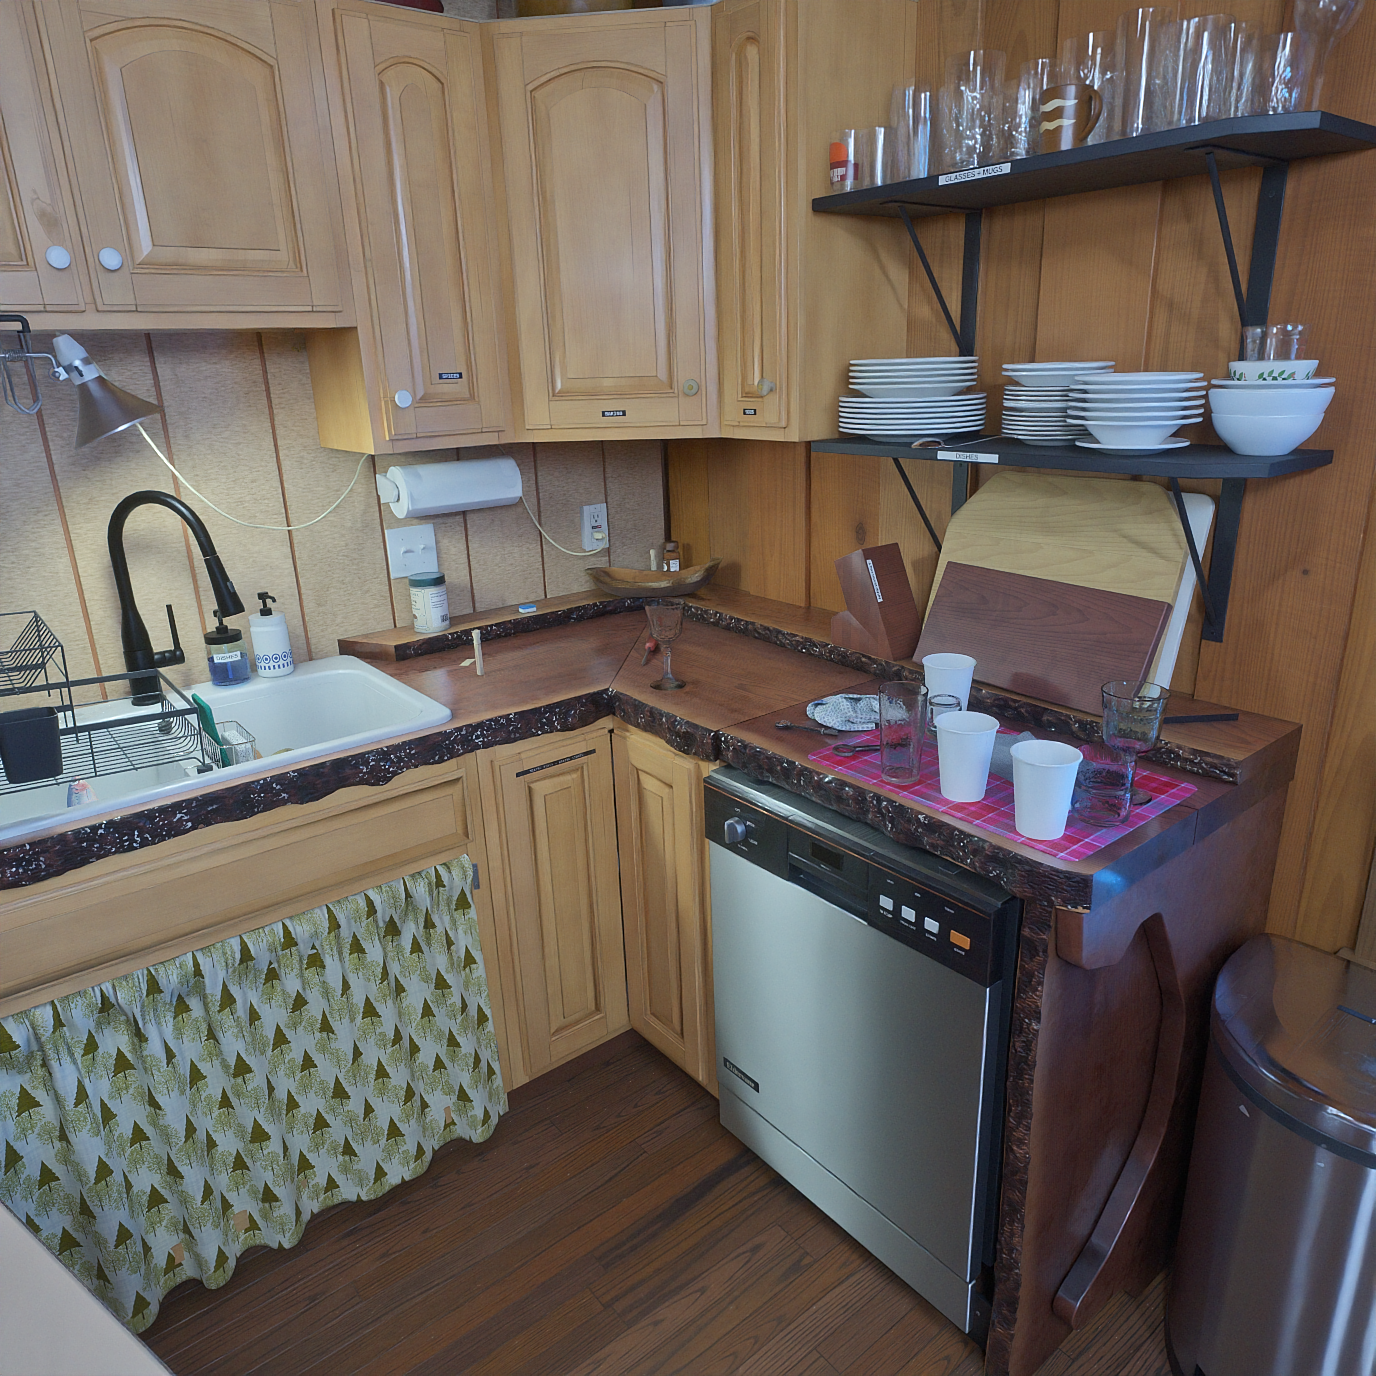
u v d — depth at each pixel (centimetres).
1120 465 142.2
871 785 149.4
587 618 249.9
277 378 204.5
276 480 208.8
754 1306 171.2
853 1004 156.5
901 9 179.0
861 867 147.1
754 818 164.9
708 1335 166.4
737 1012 182.9
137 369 188.7
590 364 199.6
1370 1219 122.8
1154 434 144.2
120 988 152.3
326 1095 180.2
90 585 191.8
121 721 153.1
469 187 188.0
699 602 246.7
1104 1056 147.7
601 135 186.3
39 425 181.5
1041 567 177.8
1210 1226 143.4
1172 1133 162.3
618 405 201.5
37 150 146.7
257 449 205.1
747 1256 180.7
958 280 187.1
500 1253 183.0
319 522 216.3
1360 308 138.7
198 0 154.9
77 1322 83.4
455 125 183.8
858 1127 162.5
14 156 145.2
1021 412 162.0
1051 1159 144.0
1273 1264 133.2
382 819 172.8
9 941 140.7
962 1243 149.1
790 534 237.6
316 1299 175.2
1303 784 158.8
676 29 179.5
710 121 185.4
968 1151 143.7
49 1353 82.6
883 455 175.3
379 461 221.6
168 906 153.4
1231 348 154.5
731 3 175.6
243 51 161.1
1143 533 164.4
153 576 198.3
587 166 188.3
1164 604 158.5
